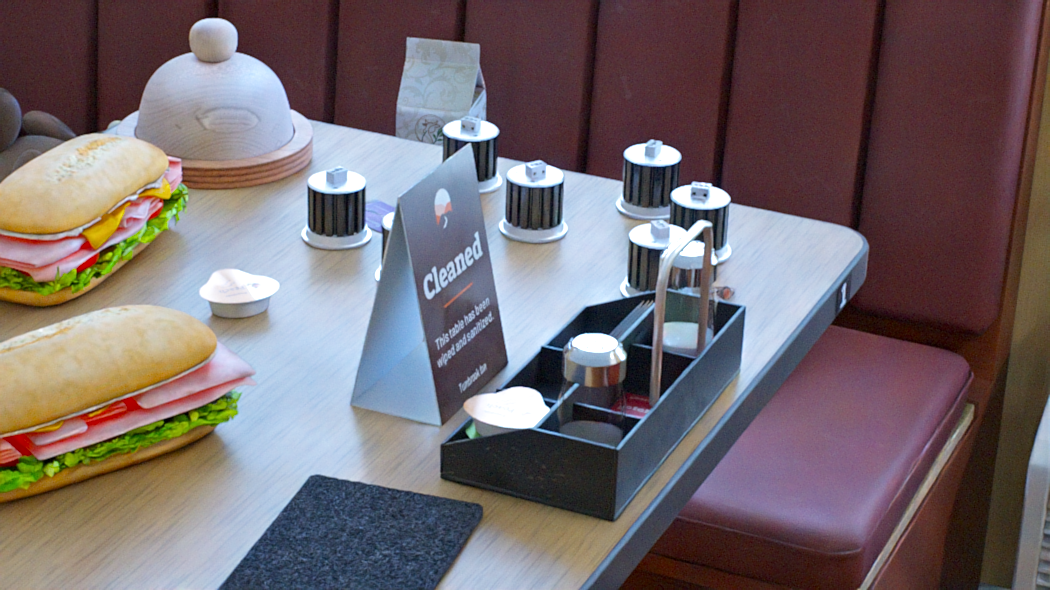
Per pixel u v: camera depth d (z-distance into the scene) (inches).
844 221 91.70
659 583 82.36
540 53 94.51
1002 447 97.12
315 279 67.20
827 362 88.62
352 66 98.06
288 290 66.49
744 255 69.74
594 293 67.02
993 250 89.78
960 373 88.95
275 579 52.52
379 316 59.80
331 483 56.46
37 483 55.43
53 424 55.18
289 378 61.72
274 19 98.84
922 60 88.46
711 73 92.01
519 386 60.66
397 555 53.74
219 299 64.40
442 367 59.64
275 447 58.40
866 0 88.77
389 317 60.53
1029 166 91.04
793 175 91.75
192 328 57.64
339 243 69.04
